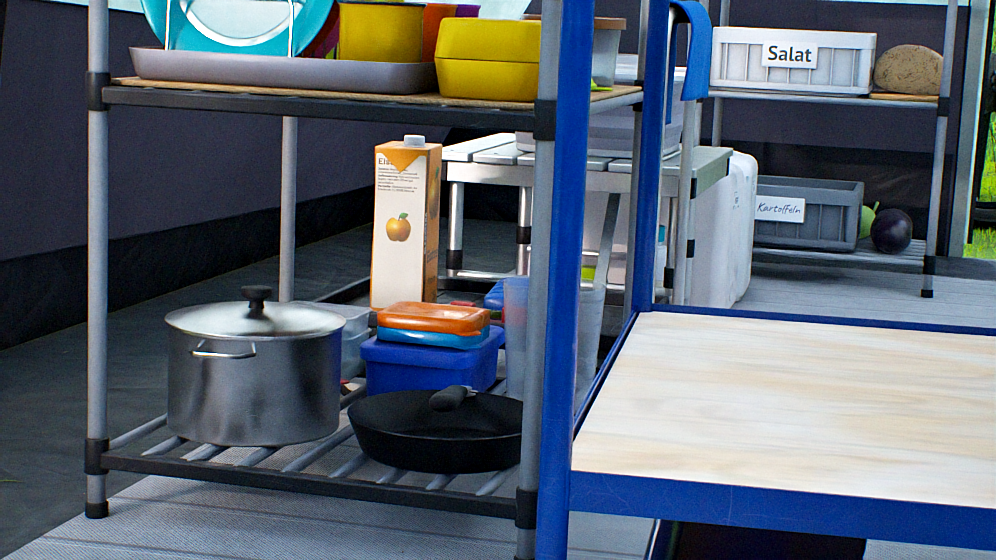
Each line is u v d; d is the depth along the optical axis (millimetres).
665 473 1044
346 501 1721
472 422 1750
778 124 3734
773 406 1233
